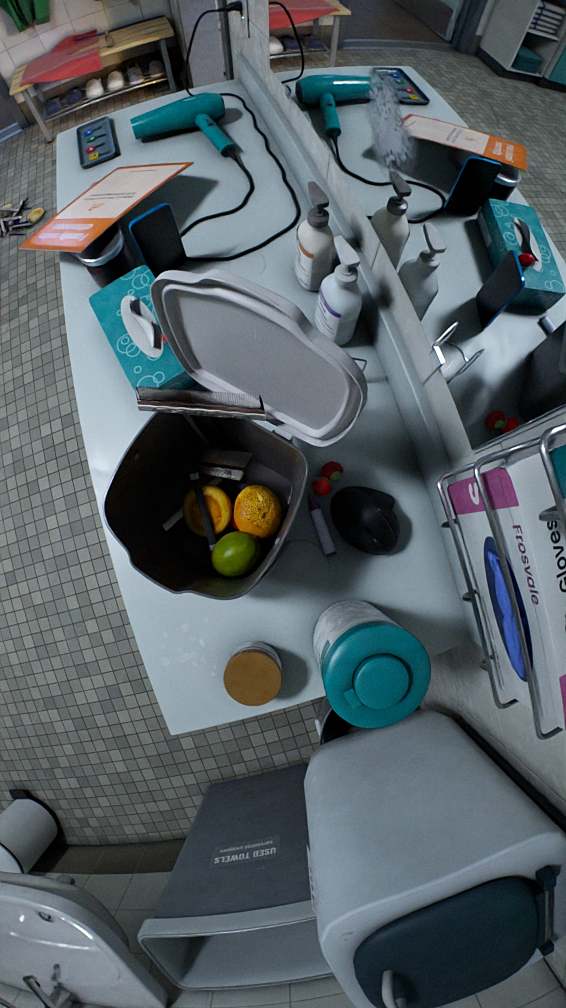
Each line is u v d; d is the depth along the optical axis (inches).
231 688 20.28
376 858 15.44
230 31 24.96
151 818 49.82
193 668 22.69
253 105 27.89
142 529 20.12
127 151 27.18
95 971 19.22
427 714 29.60
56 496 55.33
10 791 47.99
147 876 40.46
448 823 16.19
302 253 21.85
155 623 22.97
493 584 13.57
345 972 11.63
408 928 11.35
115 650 52.95
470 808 16.67
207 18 42.55
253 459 23.90
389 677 14.79
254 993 19.74
